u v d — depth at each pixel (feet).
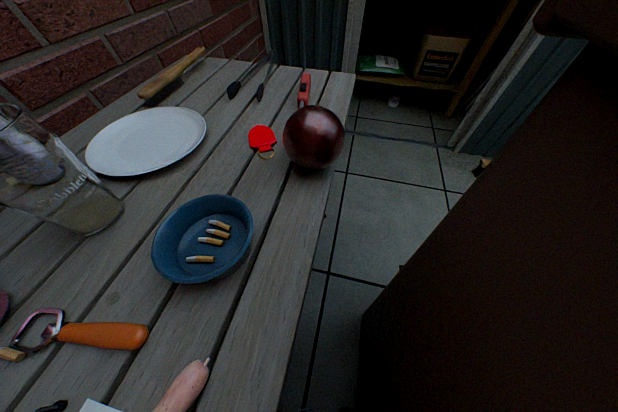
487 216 0.638
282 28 3.664
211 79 1.804
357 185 4.154
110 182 1.100
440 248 0.902
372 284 3.039
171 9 2.002
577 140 0.409
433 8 5.028
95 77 1.544
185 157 1.218
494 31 4.125
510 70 3.395
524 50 3.167
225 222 0.932
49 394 0.612
